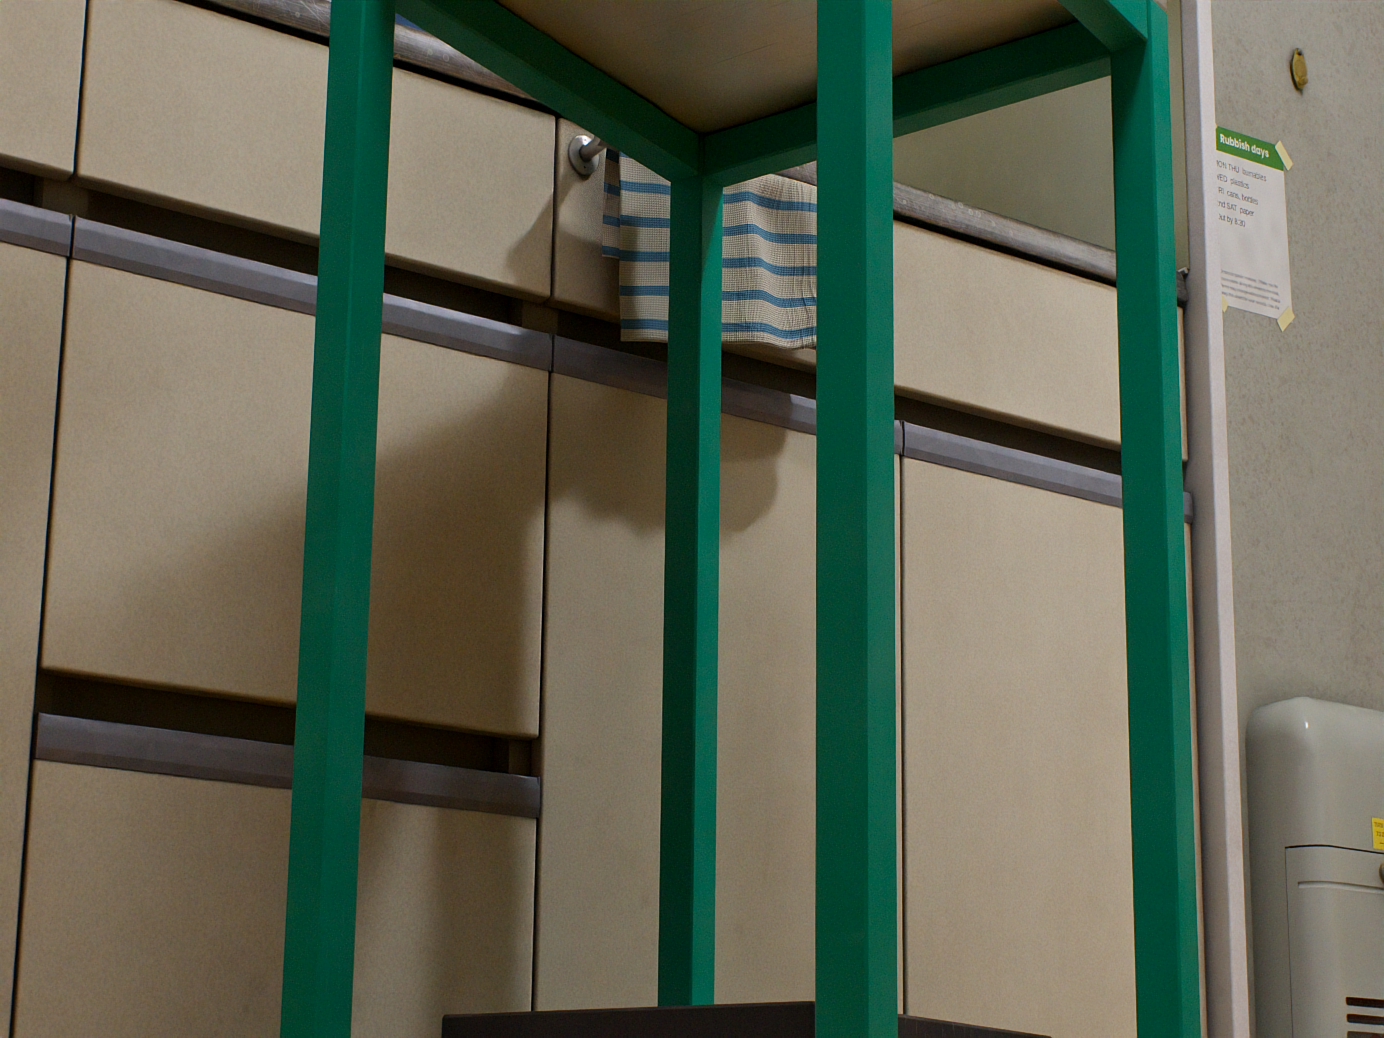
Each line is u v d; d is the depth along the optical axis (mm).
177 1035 1420
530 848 1579
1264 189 3080
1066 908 1838
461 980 1533
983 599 1845
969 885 1787
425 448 1587
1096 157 2163
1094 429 1946
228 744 1469
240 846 1464
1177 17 2091
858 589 1067
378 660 1540
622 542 1663
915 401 1897
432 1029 1516
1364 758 2843
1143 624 1359
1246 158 3071
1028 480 1892
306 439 1538
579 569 1639
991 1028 1257
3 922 1374
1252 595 2934
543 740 1600
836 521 1081
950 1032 1217
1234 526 2937
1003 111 2294
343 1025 1241
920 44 1503
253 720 1528
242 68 1559
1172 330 1404
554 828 1592
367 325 1319
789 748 1714
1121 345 1401
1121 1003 1853
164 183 1513
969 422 1926
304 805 1259
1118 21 1403
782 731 1713
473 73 1655
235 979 1447
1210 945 1916
